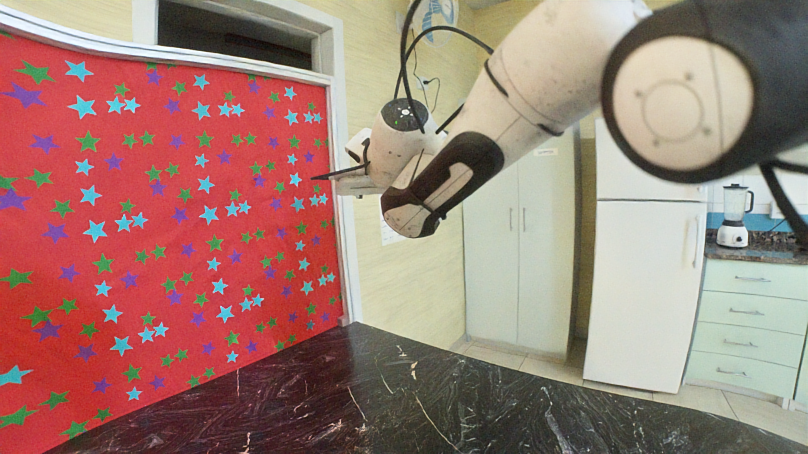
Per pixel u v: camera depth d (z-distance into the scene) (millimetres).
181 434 498
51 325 442
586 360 1770
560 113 256
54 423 447
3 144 394
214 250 709
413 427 549
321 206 956
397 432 538
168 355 618
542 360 2161
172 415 549
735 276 1340
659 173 151
